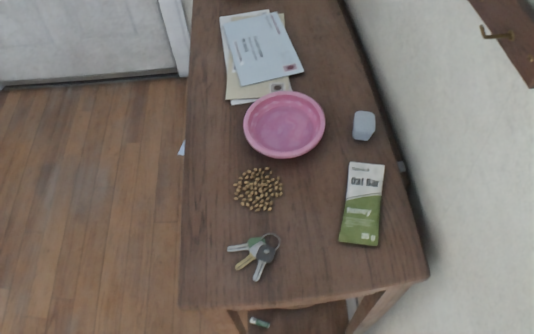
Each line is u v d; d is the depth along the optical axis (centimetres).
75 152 160.3
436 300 42.6
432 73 46.1
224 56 79.3
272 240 49.4
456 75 39.7
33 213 138.1
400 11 55.7
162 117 170.3
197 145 63.8
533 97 26.0
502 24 28.0
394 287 42.1
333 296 42.1
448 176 41.8
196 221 53.2
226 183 57.6
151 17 169.7
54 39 176.9
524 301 24.0
